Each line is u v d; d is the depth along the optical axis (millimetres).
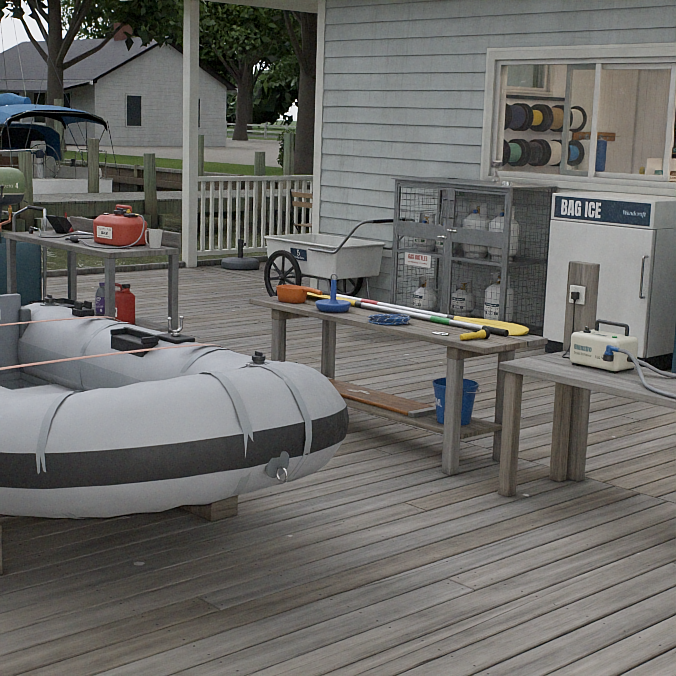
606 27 8930
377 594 4270
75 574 4372
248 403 3794
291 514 5100
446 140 10220
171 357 4972
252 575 4409
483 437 6458
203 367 4802
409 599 4235
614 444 6401
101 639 3837
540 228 9351
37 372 5704
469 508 5256
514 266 9753
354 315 6267
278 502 5253
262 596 4228
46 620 3975
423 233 9727
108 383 5213
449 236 9520
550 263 8669
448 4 10062
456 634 3959
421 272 10598
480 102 9904
